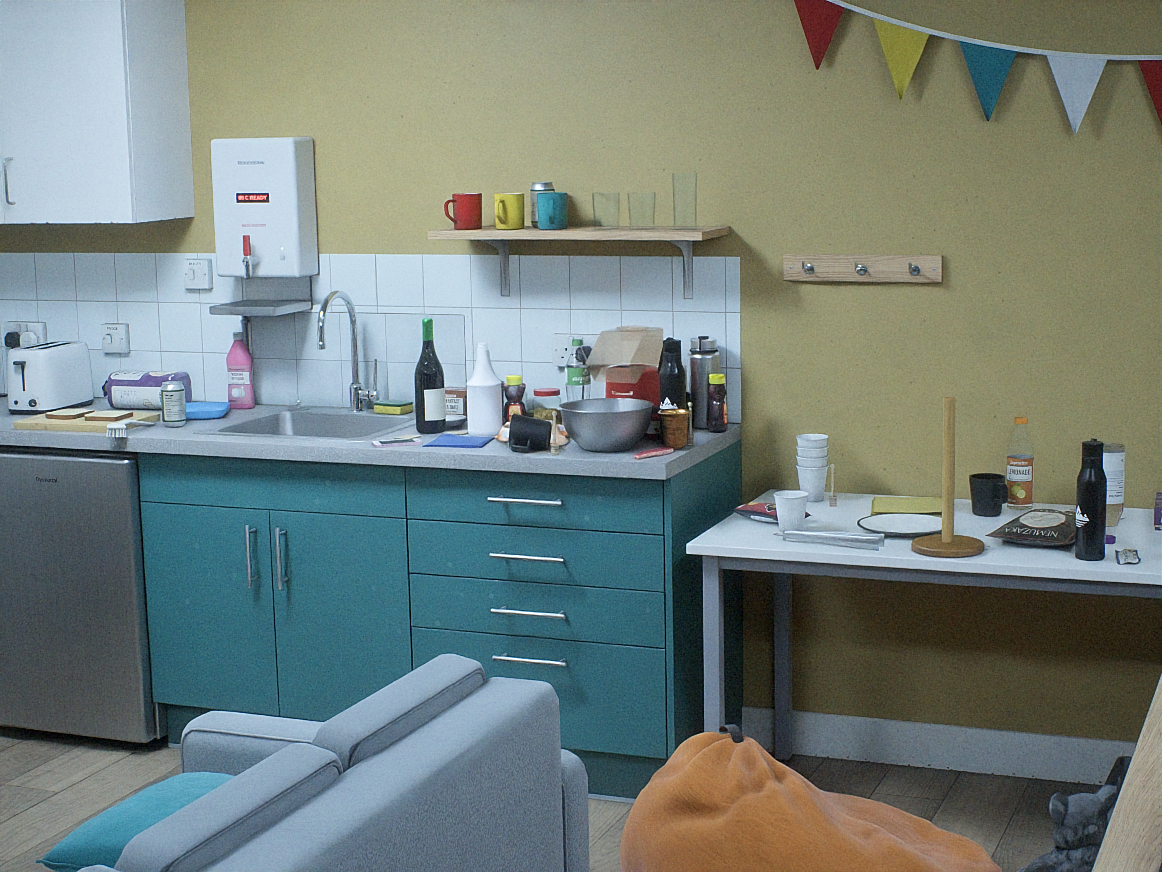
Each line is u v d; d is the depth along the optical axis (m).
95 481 5.282
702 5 5.067
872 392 5.067
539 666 4.911
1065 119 4.771
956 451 5.009
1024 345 4.899
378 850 2.774
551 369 5.393
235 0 5.579
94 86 5.430
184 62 5.659
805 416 5.145
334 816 2.758
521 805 3.246
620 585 4.791
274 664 5.209
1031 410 4.919
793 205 5.064
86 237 5.903
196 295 5.784
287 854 2.617
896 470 5.077
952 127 4.878
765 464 5.209
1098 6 4.698
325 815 2.762
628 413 4.766
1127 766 4.785
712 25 5.066
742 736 3.918
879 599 5.151
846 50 4.946
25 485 5.374
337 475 5.040
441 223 5.450
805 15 4.940
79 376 5.762
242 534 5.179
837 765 5.197
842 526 4.706
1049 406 4.901
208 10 5.618
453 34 5.343
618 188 5.237
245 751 3.685
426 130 5.421
